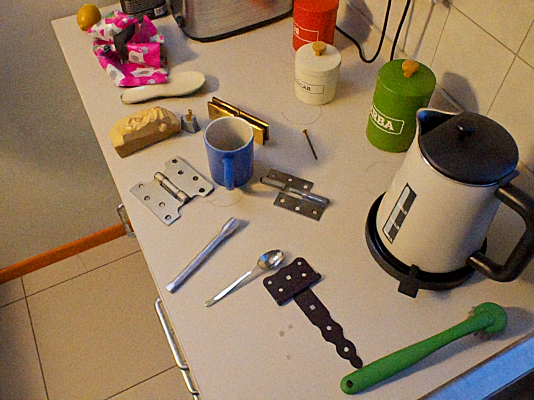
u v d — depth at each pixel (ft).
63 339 5.184
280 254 2.419
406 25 3.081
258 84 3.215
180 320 2.235
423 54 3.034
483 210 1.951
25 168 4.583
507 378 2.072
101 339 5.184
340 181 2.724
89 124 4.553
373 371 2.041
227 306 2.276
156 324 5.284
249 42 3.487
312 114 3.045
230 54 3.405
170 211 2.585
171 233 2.518
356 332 2.201
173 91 3.134
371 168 2.781
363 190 2.686
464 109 2.882
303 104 3.100
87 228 5.614
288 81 3.233
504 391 2.151
